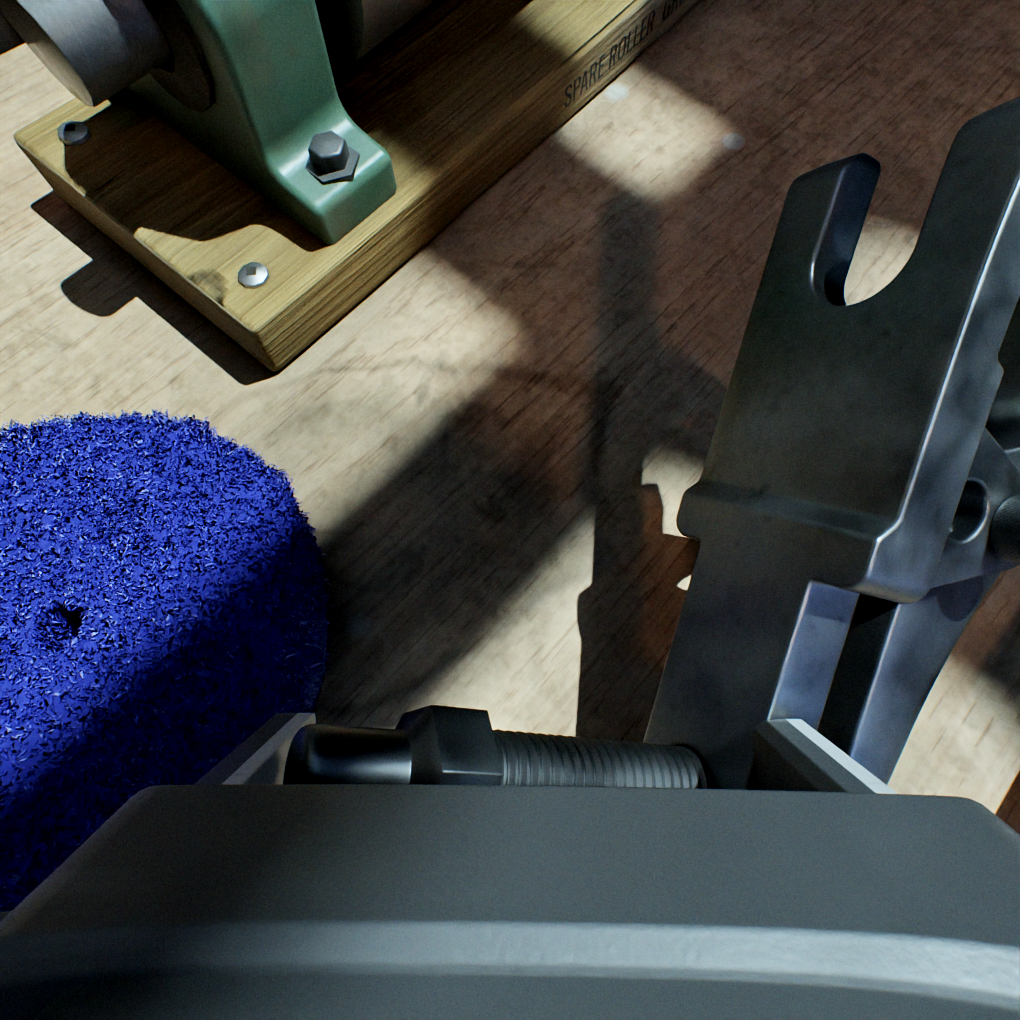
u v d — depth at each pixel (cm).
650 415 24.5
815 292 15.8
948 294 13.1
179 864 6.7
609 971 5.8
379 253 25.4
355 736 12.1
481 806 7.7
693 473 23.6
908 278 13.9
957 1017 5.6
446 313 26.2
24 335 26.1
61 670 18.9
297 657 19.2
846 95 29.9
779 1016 5.5
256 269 23.6
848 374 14.6
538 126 28.2
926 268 13.6
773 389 16.2
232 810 7.6
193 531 20.4
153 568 20.1
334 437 24.3
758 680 14.5
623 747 14.7
